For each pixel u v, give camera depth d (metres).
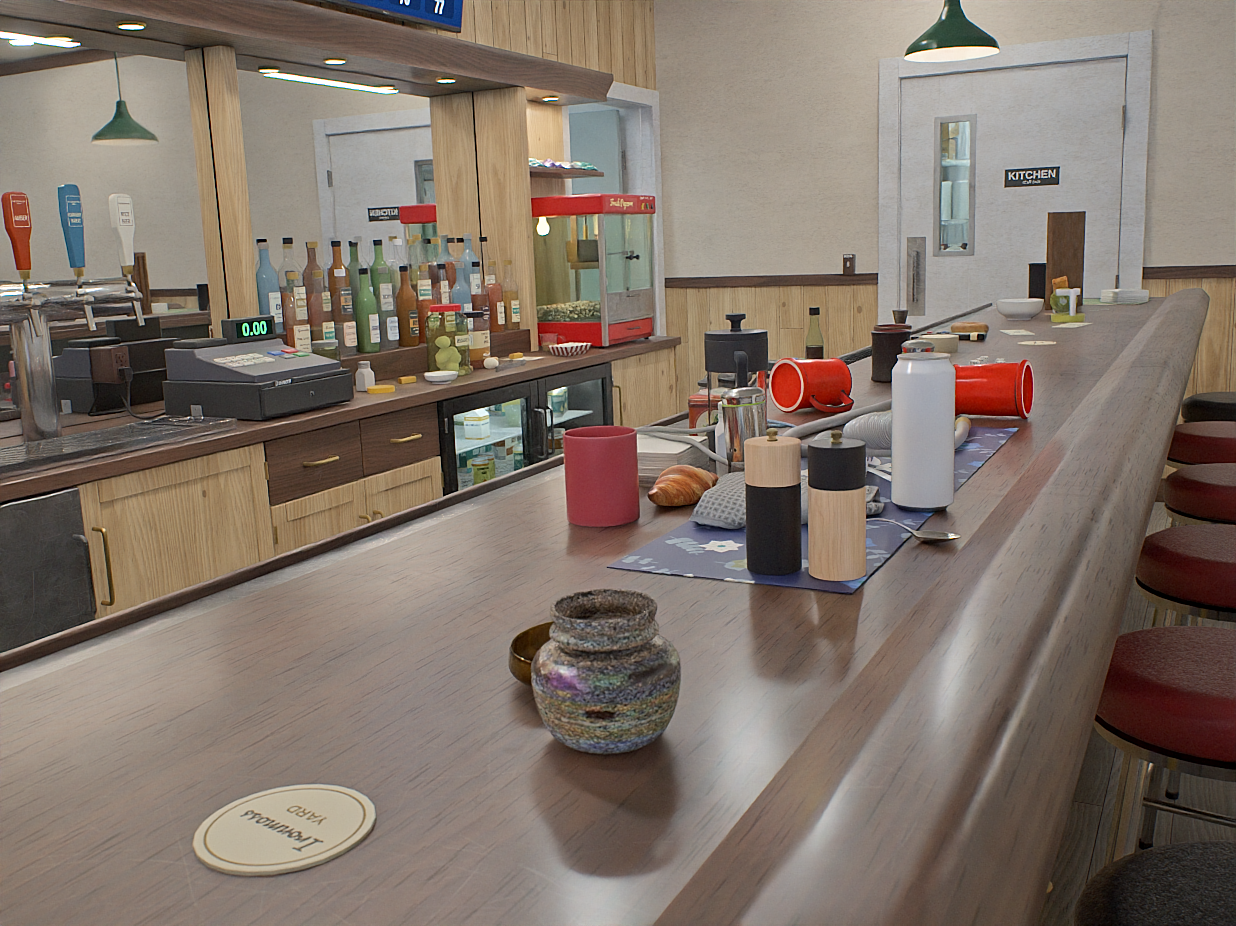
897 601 0.960
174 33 3.425
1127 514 1.167
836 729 0.683
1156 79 5.435
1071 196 5.695
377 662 0.866
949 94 5.870
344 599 1.025
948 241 9.336
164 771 0.696
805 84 6.193
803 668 0.820
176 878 0.575
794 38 6.177
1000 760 0.605
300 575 1.210
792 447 1.022
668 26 6.487
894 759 0.604
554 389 4.532
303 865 0.580
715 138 6.478
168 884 0.570
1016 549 0.987
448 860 0.582
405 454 3.756
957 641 0.773
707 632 0.903
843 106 6.122
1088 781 2.906
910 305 6.149
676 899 0.531
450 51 4.365
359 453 3.555
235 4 3.421
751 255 6.504
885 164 6.057
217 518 3.071
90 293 3.024
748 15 6.268
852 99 6.094
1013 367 1.808
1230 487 2.685
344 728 0.748
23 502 2.541
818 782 0.599
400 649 0.892
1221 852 1.140
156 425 3.081
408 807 0.639
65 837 0.621
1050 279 4.098
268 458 3.216
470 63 4.510
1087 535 1.019
